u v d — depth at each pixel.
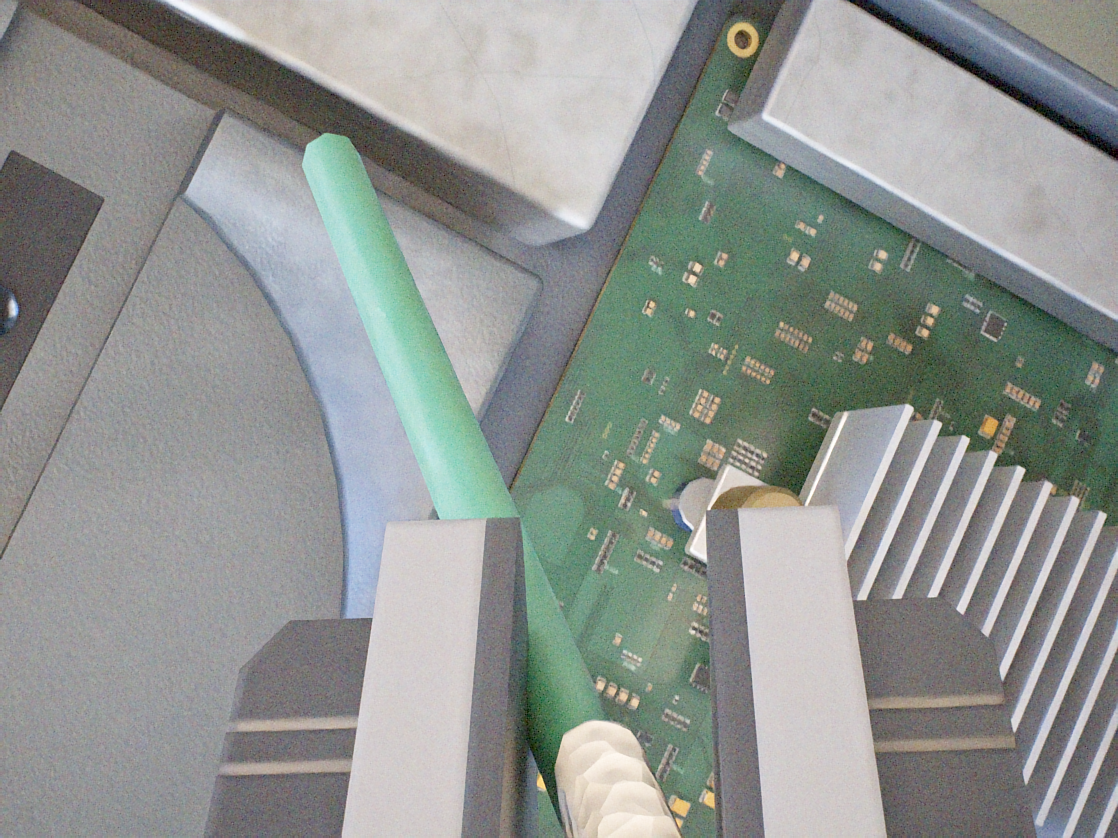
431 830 0.136
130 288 0.425
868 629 0.160
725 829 0.136
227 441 0.426
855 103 0.469
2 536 0.419
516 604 0.159
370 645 0.152
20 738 0.416
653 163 0.481
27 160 0.421
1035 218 0.478
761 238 0.484
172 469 0.424
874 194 0.475
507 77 0.448
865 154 0.469
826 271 0.487
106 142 0.425
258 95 0.459
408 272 0.221
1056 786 0.460
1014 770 0.146
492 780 0.140
